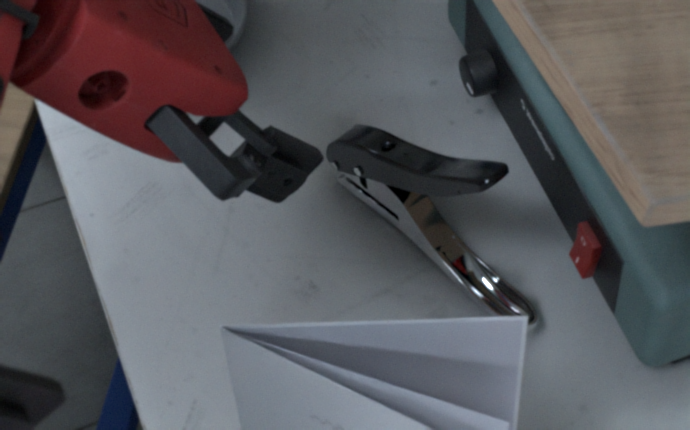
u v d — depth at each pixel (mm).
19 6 556
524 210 881
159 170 910
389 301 850
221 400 819
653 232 770
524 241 869
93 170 912
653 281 755
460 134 915
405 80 941
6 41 560
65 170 913
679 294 750
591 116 650
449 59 949
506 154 904
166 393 823
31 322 1725
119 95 617
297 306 851
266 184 686
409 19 969
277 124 925
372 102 932
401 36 961
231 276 864
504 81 864
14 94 1124
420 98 932
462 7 899
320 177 901
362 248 871
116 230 886
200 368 831
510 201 885
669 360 794
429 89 936
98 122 618
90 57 592
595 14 701
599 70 671
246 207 891
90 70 596
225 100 642
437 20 967
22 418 452
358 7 977
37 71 593
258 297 855
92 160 916
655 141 642
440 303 848
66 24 589
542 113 823
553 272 856
